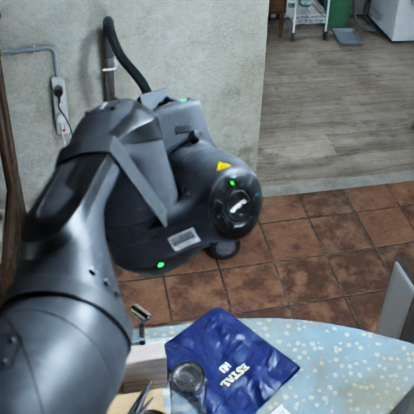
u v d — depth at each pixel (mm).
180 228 661
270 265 2773
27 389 395
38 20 2336
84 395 425
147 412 1106
